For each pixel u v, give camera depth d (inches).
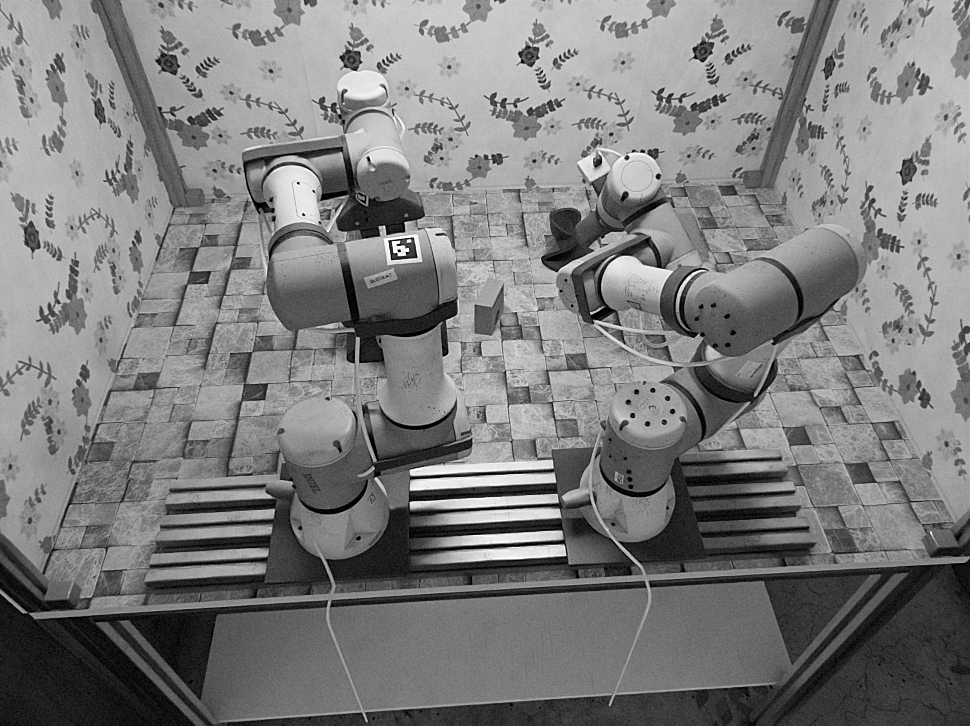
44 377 39.92
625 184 34.64
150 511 41.37
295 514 37.60
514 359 49.13
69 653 51.81
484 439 44.79
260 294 53.08
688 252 35.18
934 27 41.20
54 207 41.73
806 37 53.32
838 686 69.80
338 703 59.65
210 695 60.00
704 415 34.85
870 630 48.51
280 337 50.29
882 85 46.21
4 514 35.96
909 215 44.06
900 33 44.23
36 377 39.17
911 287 44.16
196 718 53.95
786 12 52.31
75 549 39.82
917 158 43.10
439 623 64.02
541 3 50.67
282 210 30.14
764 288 26.57
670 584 41.15
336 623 63.96
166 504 39.91
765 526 39.26
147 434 44.86
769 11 52.17
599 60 53.98
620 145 59.41
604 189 36.77
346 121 35.03
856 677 70.37
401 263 27.32
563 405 46.58
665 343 31.88
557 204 60.43
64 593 37.09
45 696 48.60
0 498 35.70
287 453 32.50
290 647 62.58
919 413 43.94
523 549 38.25
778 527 39.24
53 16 42.69
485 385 47.62
